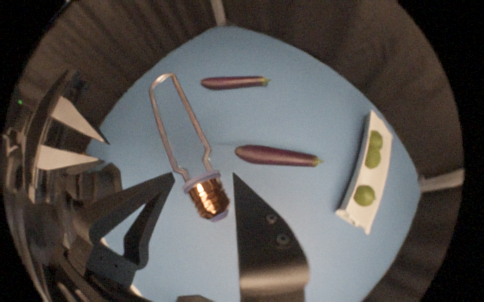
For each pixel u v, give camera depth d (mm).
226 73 426
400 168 255
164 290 295
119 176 395
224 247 310
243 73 416
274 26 409
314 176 315
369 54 200
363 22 114
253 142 357
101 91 406
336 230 274
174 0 285
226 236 316
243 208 54
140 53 425
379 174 247
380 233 233
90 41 180
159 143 402
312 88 368
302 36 362
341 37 234
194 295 281
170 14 343
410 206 208
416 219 171
